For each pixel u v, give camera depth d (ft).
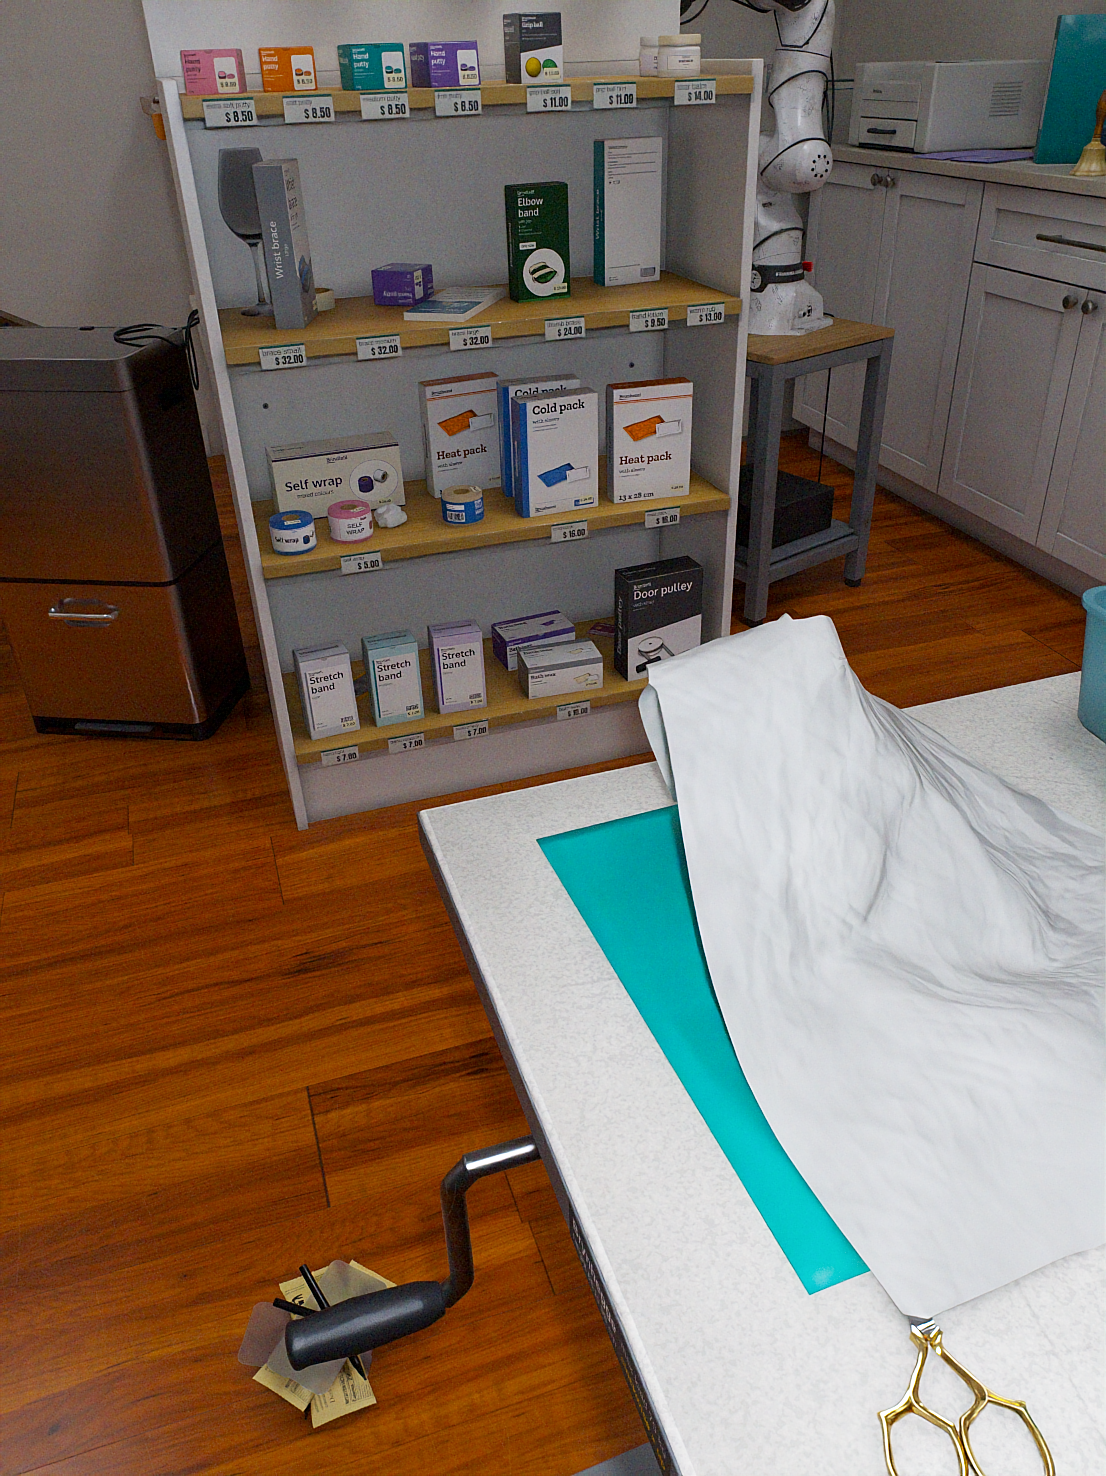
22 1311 3.984
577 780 2.466
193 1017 5.189
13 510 6.574
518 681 6.777
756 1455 1.277
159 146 10.922
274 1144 4.571
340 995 5.286
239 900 5.901
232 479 5.583
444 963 5.453
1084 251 7.818
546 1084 1.745
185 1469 3.522
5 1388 3.752
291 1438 3.593
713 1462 1.272
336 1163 4.485
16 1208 4.344
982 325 8.950
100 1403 3.702
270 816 6.546
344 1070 4.895
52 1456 3.564
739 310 5.699
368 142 5.668
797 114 7.266
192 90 4.857
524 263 5.640
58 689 7.213
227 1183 4.418
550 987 1.925
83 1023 5.174
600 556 7.270
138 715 7.237
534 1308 3.945
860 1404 1.322
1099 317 7.776
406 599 6.977
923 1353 1.355
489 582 7.104
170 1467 3.528
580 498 6.082
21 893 5.998
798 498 8.506
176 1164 4.500
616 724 6.844
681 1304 1.434
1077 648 8.060
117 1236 4.230
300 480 5.952
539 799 2.407
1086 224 7.755
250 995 5.301
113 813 6.614
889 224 9.802
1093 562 8.268
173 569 6.704
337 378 6.189
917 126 9.419
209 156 5.475
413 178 5.817
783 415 12.415
